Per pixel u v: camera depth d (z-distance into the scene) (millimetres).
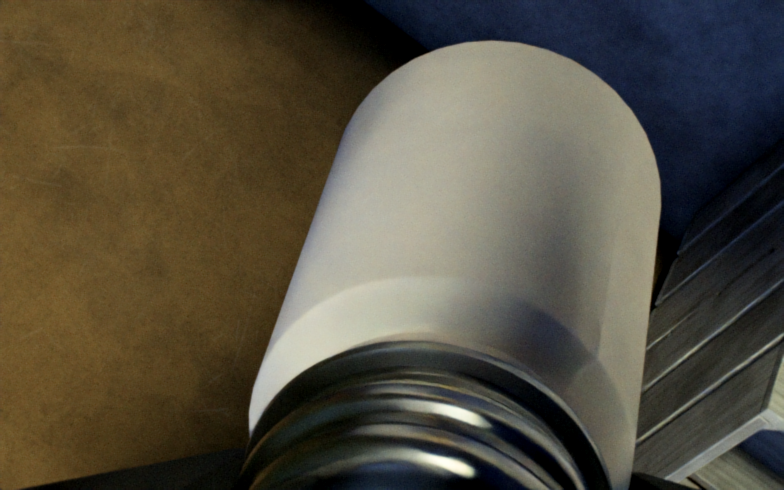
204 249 1204
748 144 1390
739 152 1402
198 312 1162
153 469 123
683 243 1433
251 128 1315
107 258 1149
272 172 1296
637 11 1344
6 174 1148
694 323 1191
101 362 1089
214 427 1105
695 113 1395
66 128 1207
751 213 1271
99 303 1120
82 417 1053
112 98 1252
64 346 1081
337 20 1468
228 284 1194
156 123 1261
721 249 1281
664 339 1252
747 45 1312
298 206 1287
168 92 1290
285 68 1386
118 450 1052
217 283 1189
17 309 1080
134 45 1304
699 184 1455
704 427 979
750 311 1063
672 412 1075
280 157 1312
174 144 1257
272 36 1404
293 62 1397
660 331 1279
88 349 1090
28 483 1002
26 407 1036
